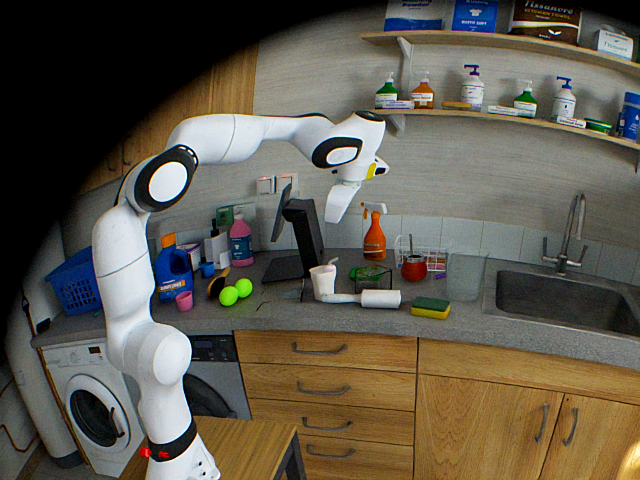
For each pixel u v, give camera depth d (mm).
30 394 1346
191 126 417
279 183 1289
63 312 1244
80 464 1808
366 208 1314
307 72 962
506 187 1347
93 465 1720
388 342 1215
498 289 1512
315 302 1187
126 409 1432
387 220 1455
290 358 1263
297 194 1355
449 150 1249
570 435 1356
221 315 1126
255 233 1469
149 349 584
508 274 1483
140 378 615
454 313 1185
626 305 1417
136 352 588
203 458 853
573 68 944
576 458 1484
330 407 1396
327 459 1569
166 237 1039
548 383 1279
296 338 1211
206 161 502
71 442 1685
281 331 1193
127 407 1424
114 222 420
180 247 1323
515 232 1468
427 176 1330
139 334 594
